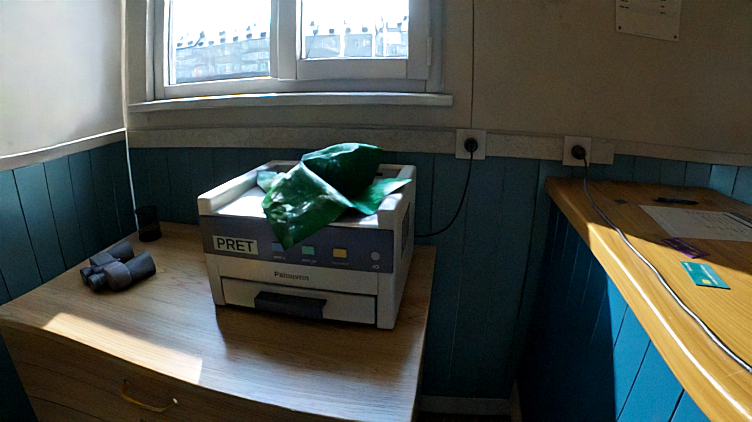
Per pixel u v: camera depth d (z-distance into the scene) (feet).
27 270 2.912
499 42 3.343
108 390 2.253
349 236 2.368
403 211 2.633
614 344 1.840
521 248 3.814
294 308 2.458
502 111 3.510
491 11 3.276
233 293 2.657
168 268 3.274
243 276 2.607
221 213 2.513
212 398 1.991
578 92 3.324
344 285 2.481
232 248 2.543
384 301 2.462
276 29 3.786
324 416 1.805
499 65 3.401
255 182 3.138
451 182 3.762
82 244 3.632
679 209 2.579
